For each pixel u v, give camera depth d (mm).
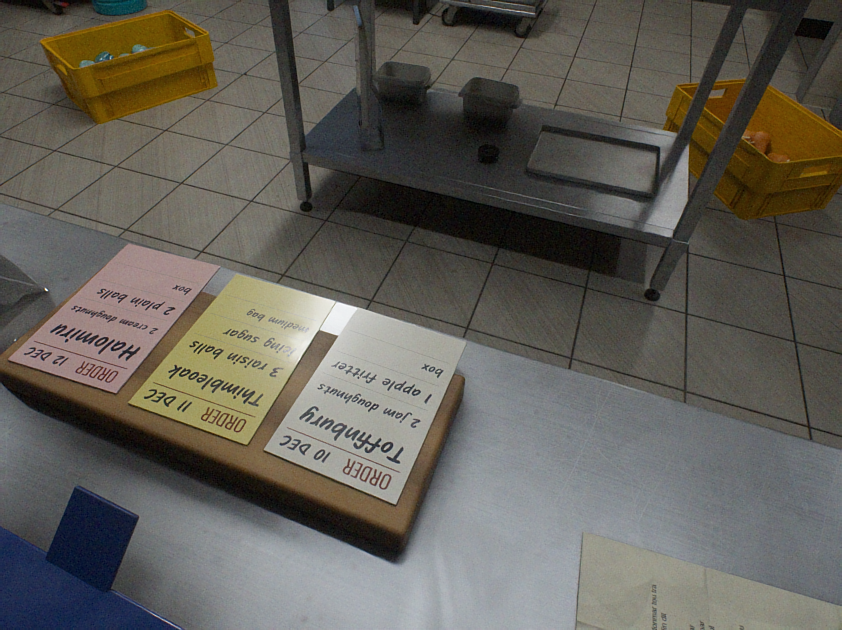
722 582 261
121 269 368
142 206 1928
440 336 334
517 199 1605
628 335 1566
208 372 311
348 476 270
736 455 309
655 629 246
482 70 2792
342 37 3047
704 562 268
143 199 1956
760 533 278
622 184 1669
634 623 248
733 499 291
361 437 285
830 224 1960
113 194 1973
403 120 1916
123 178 2044
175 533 271
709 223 1945
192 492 286
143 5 3259
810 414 1395
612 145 1830
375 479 269
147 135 2263
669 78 2786
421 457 279
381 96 2005
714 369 1488
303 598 252
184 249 1774
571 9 3469
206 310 344
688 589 258
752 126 2293
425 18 3288
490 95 1966
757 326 1603
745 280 1741
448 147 1798
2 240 421
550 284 1705
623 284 1713
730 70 2876
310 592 254
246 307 347
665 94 2656
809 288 1723
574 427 319
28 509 277
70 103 2438
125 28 2518
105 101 2282
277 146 2229
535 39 3102
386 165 1713
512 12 3005
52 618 227
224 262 1736
